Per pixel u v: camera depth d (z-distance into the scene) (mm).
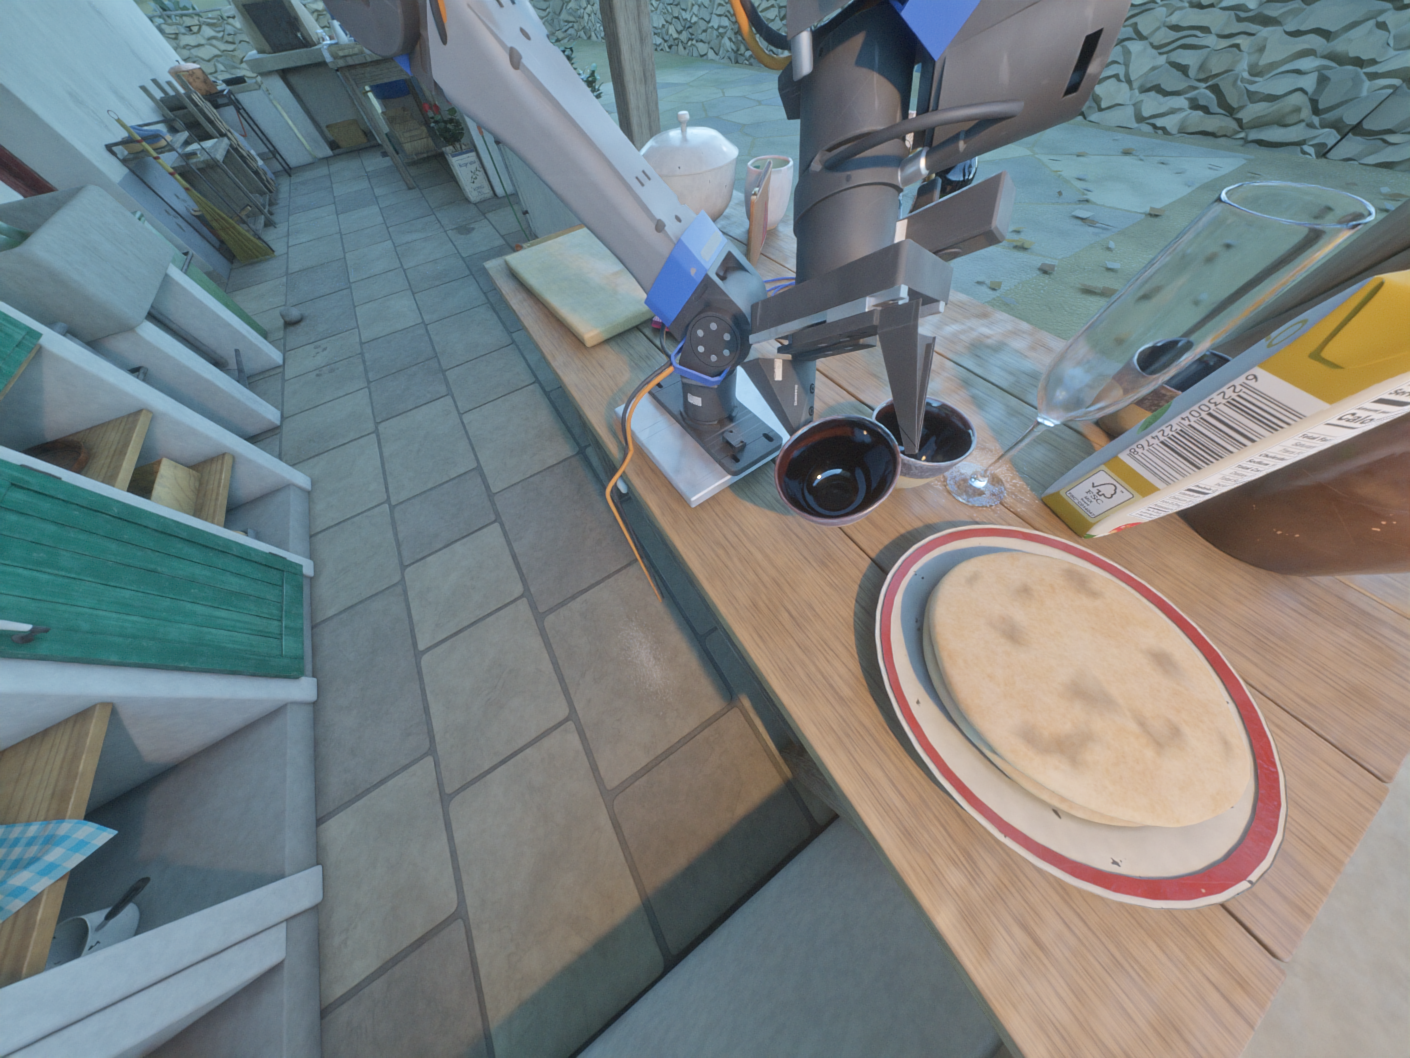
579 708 971
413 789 902
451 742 951
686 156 551
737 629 287
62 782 607
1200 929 188
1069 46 128
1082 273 1887
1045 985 182
